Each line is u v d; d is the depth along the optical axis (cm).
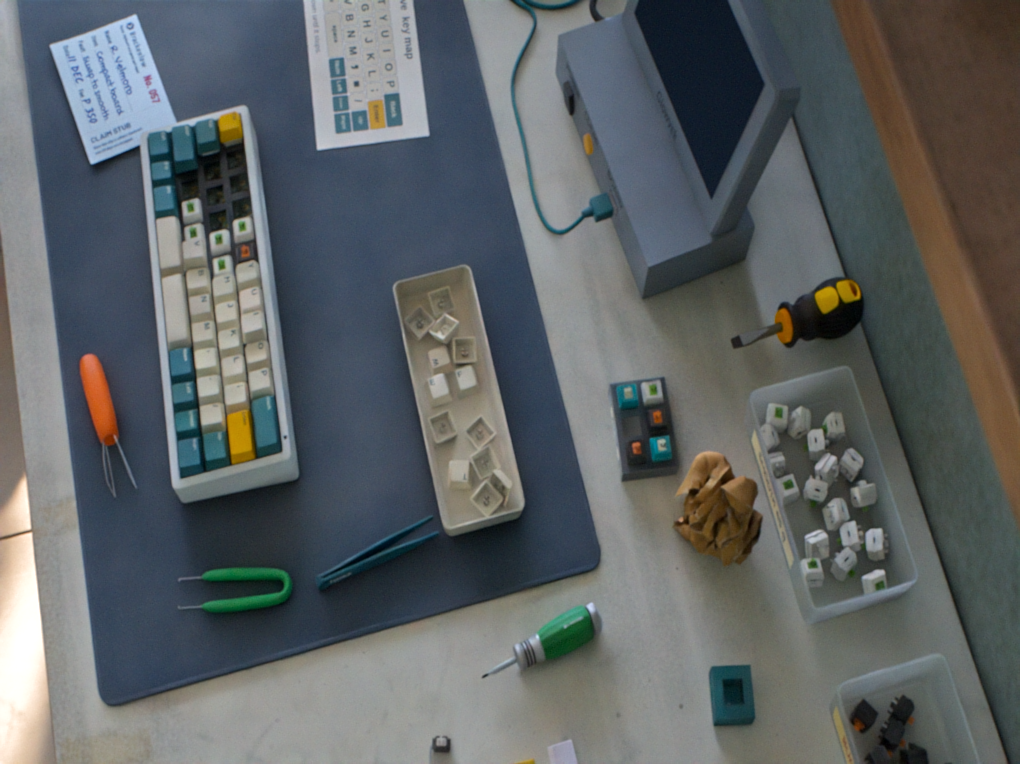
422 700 80.3
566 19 97.0
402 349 87.6
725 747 79.9
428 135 93.0
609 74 91.0
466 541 83.4
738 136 81.6
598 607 82.5
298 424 85.6
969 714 80.9
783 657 81.8
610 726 80.1
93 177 91.2
